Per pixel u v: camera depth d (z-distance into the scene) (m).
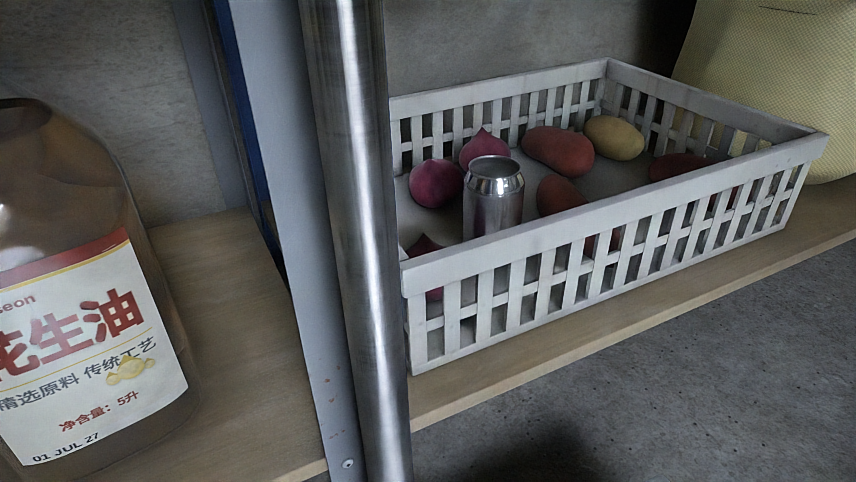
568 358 0.535
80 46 0.603
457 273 0.457
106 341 0.380
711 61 0.790
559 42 0.895
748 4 0.728
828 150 0.731
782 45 0.706
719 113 0.730
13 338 0.342
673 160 0.740
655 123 0.835
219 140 0.716
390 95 0.804
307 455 0.442
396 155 0.795
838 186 0.789
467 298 0.581
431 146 0.882
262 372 0.516
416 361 0.499
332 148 0.227
